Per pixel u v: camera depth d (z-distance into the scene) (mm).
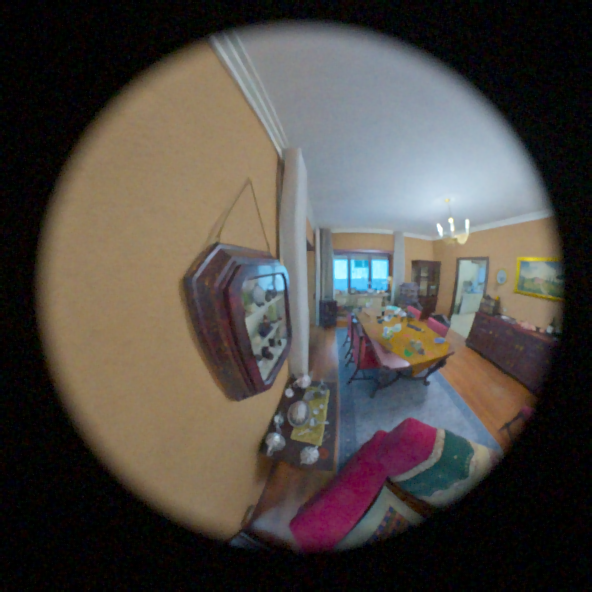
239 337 240
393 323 1526
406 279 2744
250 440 234
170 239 141
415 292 2152
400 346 969
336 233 3112
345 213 2008
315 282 3152
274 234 686
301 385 745
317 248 2986
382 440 227
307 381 770
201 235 225
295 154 580
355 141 433
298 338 829
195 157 115
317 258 3027
